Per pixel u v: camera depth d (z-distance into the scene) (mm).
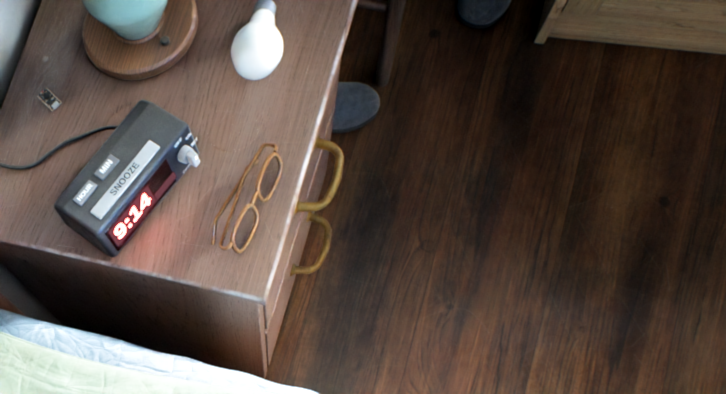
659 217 1256
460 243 1334
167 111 858
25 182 886
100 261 834
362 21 1495
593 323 1243
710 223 1233
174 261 809
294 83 824
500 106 1377
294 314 1382
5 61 945
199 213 815
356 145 1433
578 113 1336
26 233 868
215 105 843
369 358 1326
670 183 1265
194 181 827
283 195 794
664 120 1293
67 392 693
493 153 1358
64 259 915
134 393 679
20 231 871
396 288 1344
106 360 815
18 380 715
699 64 1301
